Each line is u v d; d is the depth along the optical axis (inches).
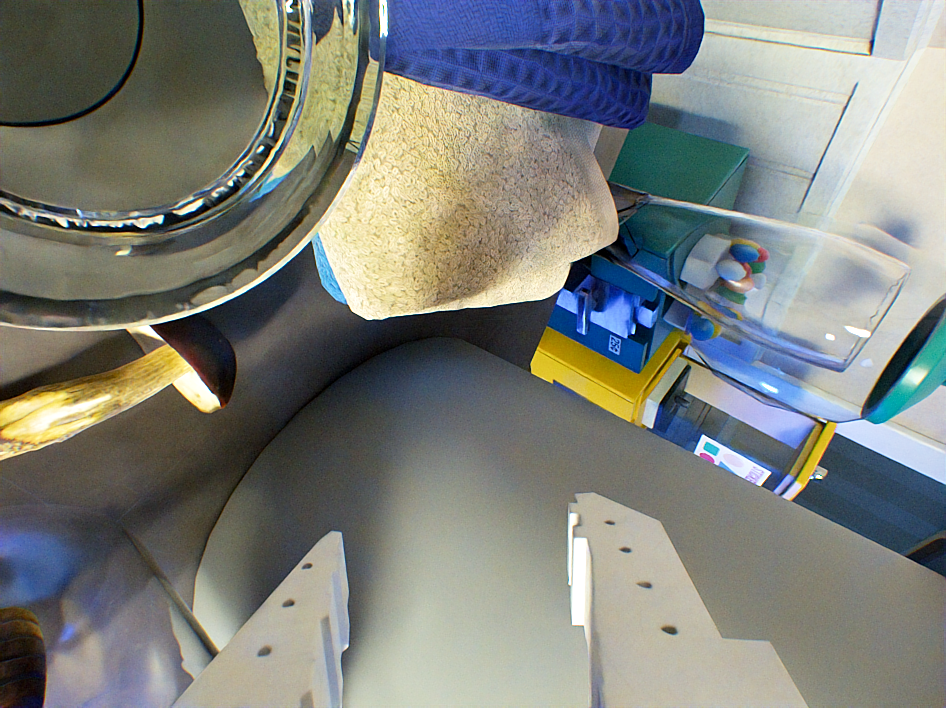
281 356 7.29
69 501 5.90
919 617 5.48
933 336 15.88
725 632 5.19
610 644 2.03
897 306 25.22
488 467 6.89
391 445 7.31
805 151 22.80
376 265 4.95
